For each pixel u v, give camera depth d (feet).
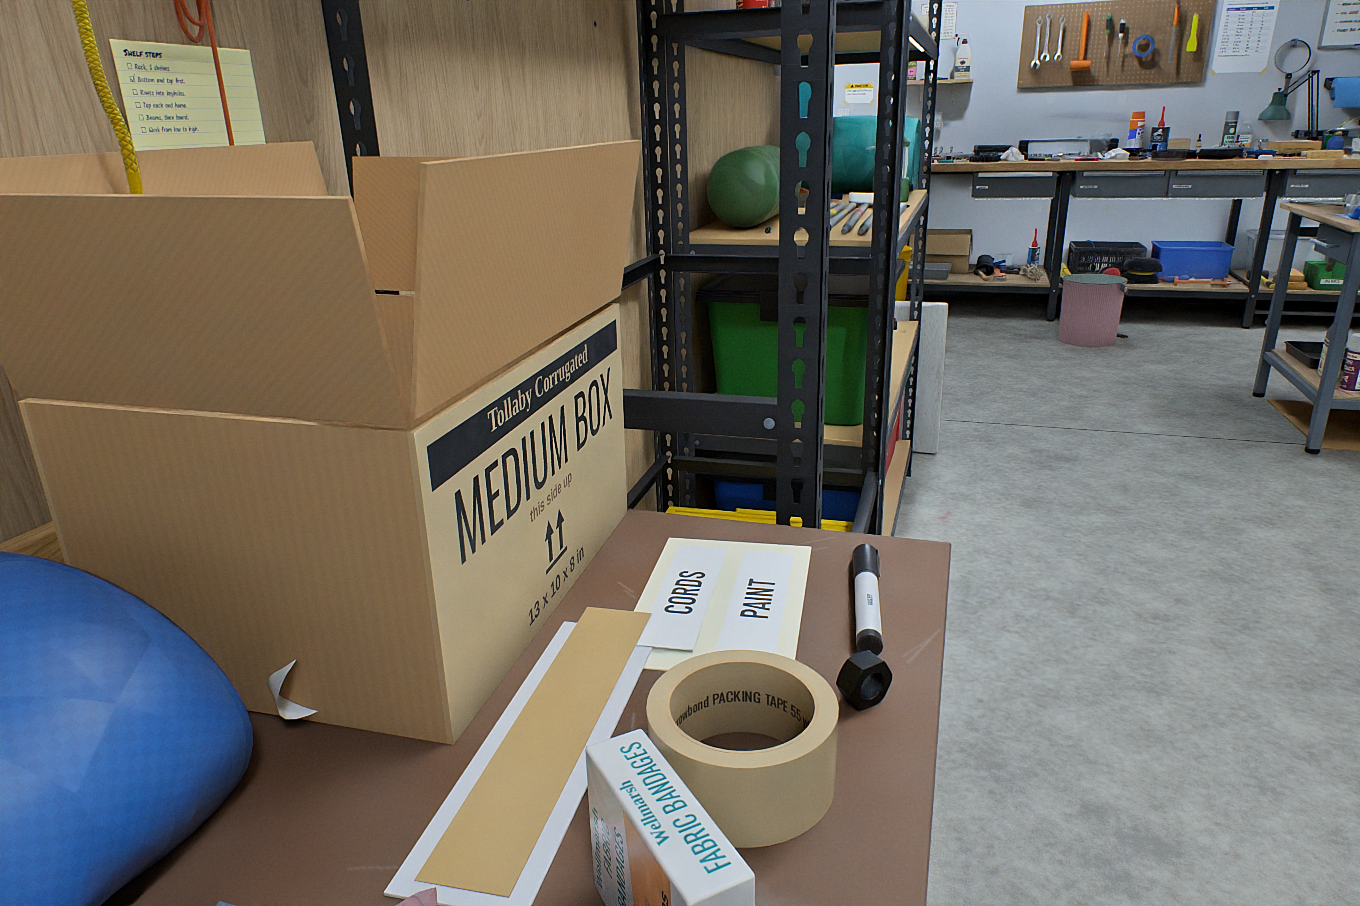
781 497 2.782
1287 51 16.749
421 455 1.503
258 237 1.350
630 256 5.582
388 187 2.553
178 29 2.337
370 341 1.398
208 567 1.695
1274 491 9.566
